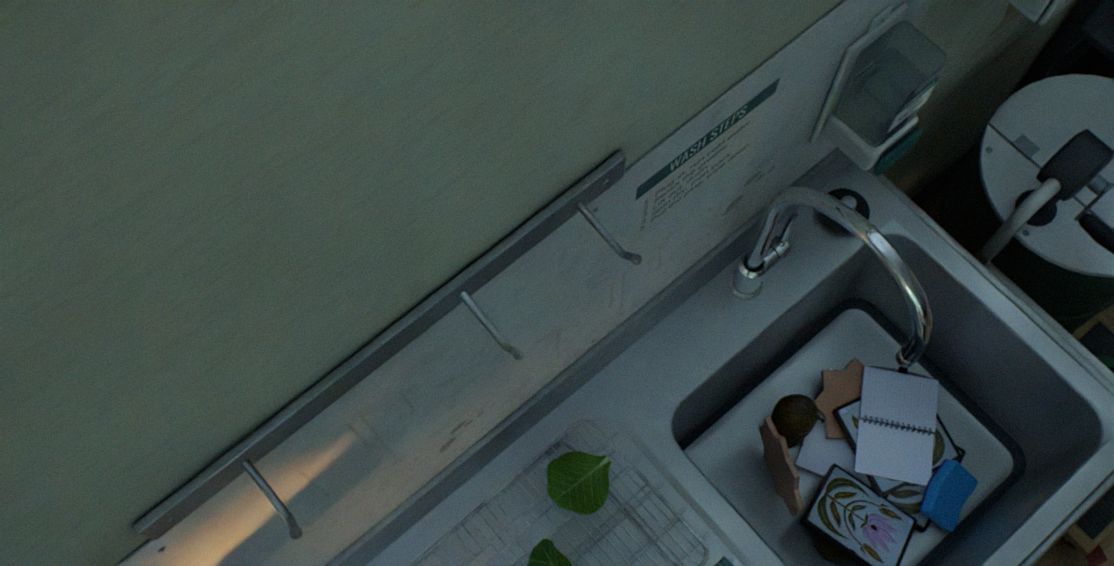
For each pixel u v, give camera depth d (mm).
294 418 892
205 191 590
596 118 884
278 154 611
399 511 1376
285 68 557
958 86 1864
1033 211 1591
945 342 1720
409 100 664
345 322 847
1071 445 1581
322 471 1068
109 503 801
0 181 479
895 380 1746
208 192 592
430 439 1247
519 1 665
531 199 920
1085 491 1467
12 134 463
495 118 761
